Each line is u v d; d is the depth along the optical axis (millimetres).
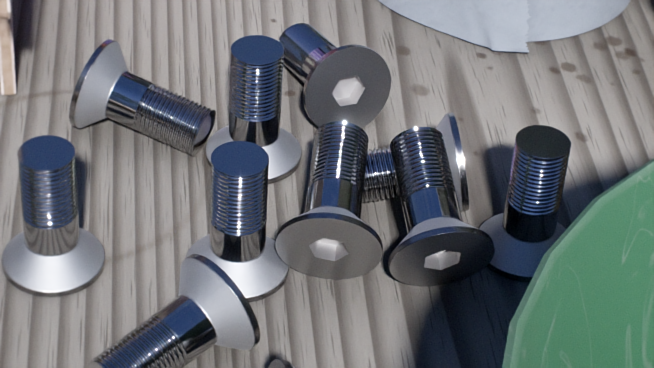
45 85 537
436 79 553
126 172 504
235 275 459
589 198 507
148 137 518
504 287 472
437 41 572
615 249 351
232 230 453
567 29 576
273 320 456
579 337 343
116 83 506
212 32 568
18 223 481
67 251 458
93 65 500
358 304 463
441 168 467
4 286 459
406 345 451
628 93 554
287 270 469
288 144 509
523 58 567
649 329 368
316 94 515
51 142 447
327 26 575
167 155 512
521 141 461
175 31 567
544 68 563
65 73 544
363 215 494
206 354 443
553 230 476
